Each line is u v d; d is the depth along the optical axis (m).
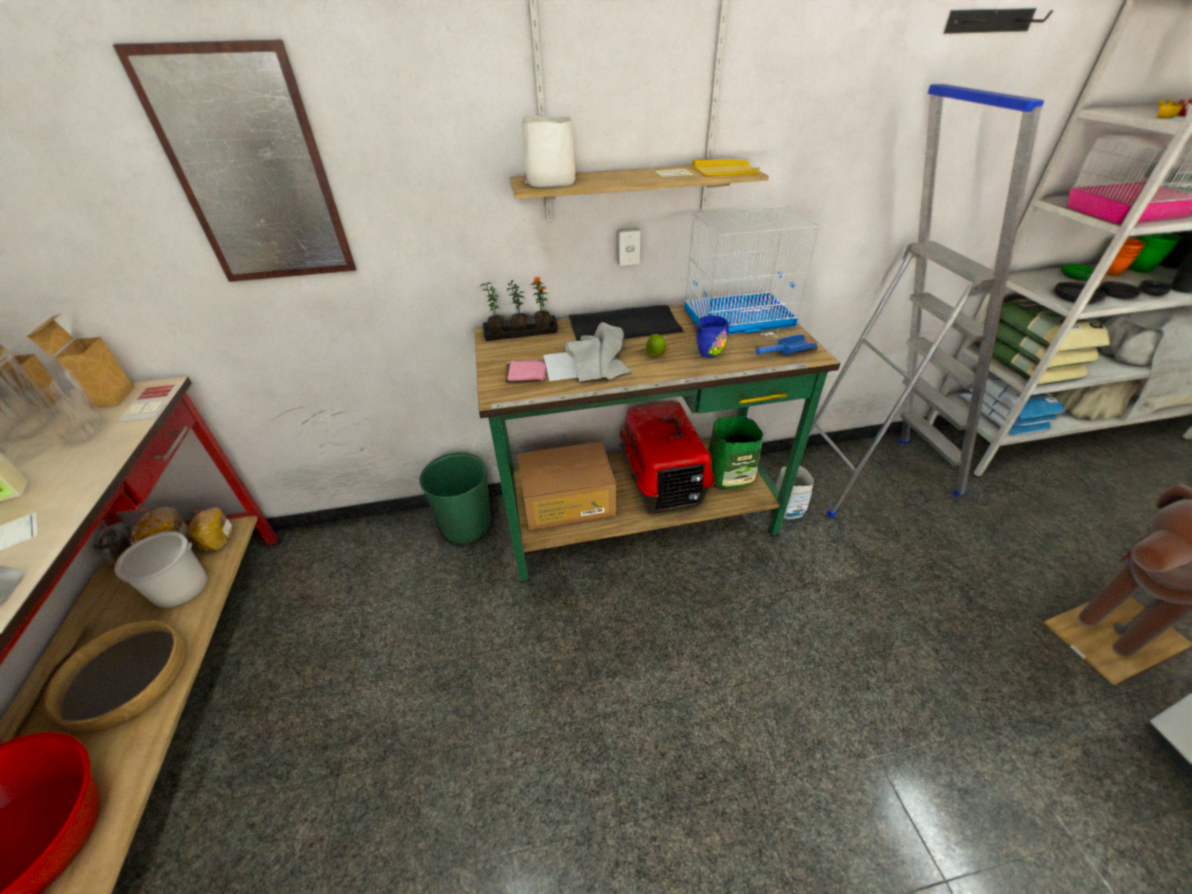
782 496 2.194
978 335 1.937
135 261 1.644
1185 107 1.767
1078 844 1.486
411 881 1.444
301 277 1.775
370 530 2.416
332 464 2.273
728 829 1.524
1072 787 1.593
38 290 1.639
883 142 1.898
